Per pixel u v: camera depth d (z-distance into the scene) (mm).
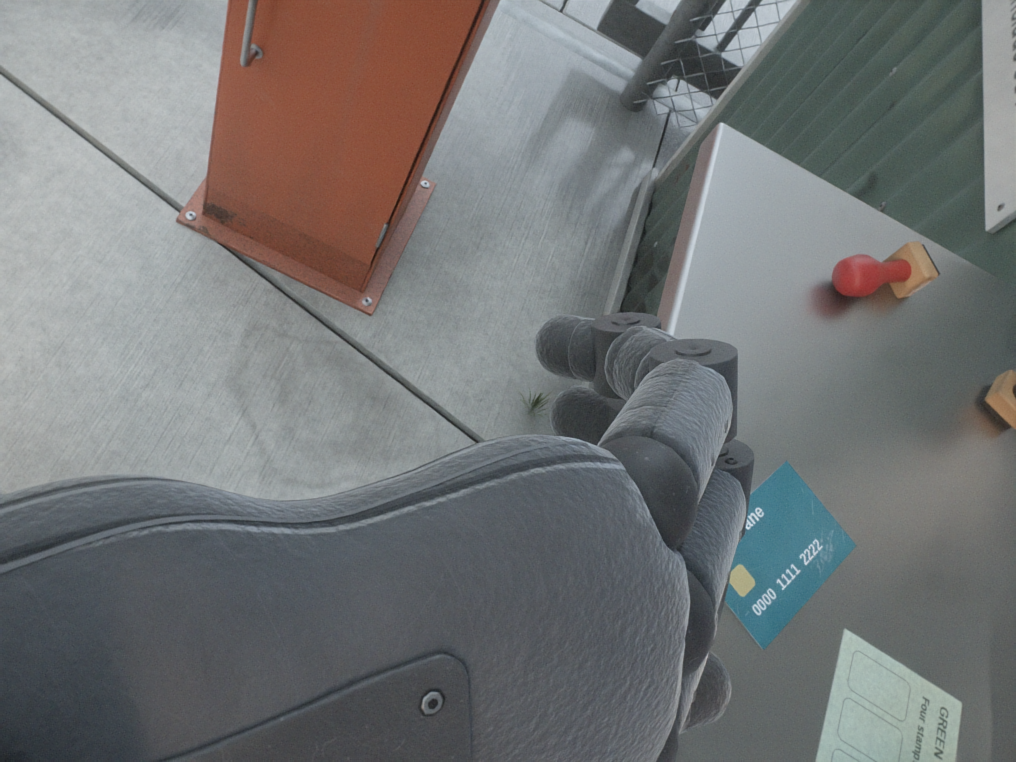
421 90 1128
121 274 1401
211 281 1453
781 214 539
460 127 1814
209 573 89
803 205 551
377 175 1278
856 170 1023
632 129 2009
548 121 1919
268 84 1196
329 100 1188
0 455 1219
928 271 525
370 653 96
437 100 1134
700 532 149
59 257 1375
